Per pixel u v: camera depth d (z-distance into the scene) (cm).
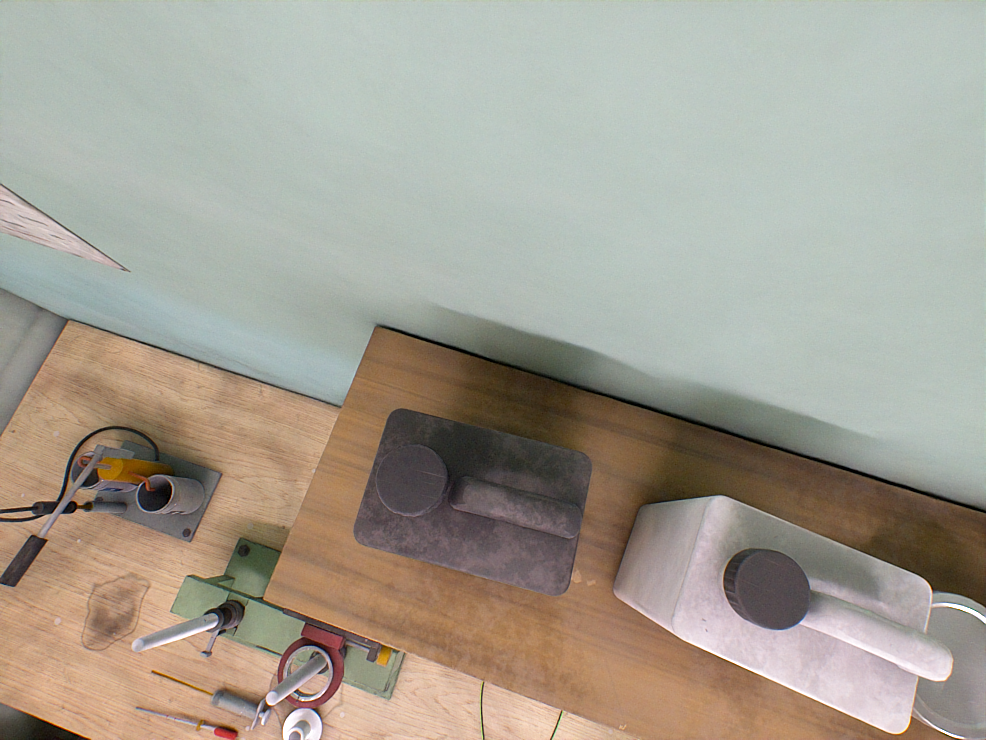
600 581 37.6
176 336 90.2
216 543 103.7
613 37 13.2
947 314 19.2
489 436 26.7
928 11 10.5
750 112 14.0
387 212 25.4
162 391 112.6
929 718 30.8
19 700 96.5
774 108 13.6
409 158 20.7
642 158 16.8
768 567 22.3
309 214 28.4
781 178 15.7
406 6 14.3
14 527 105.1
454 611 37.2
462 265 28.3
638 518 37.8
